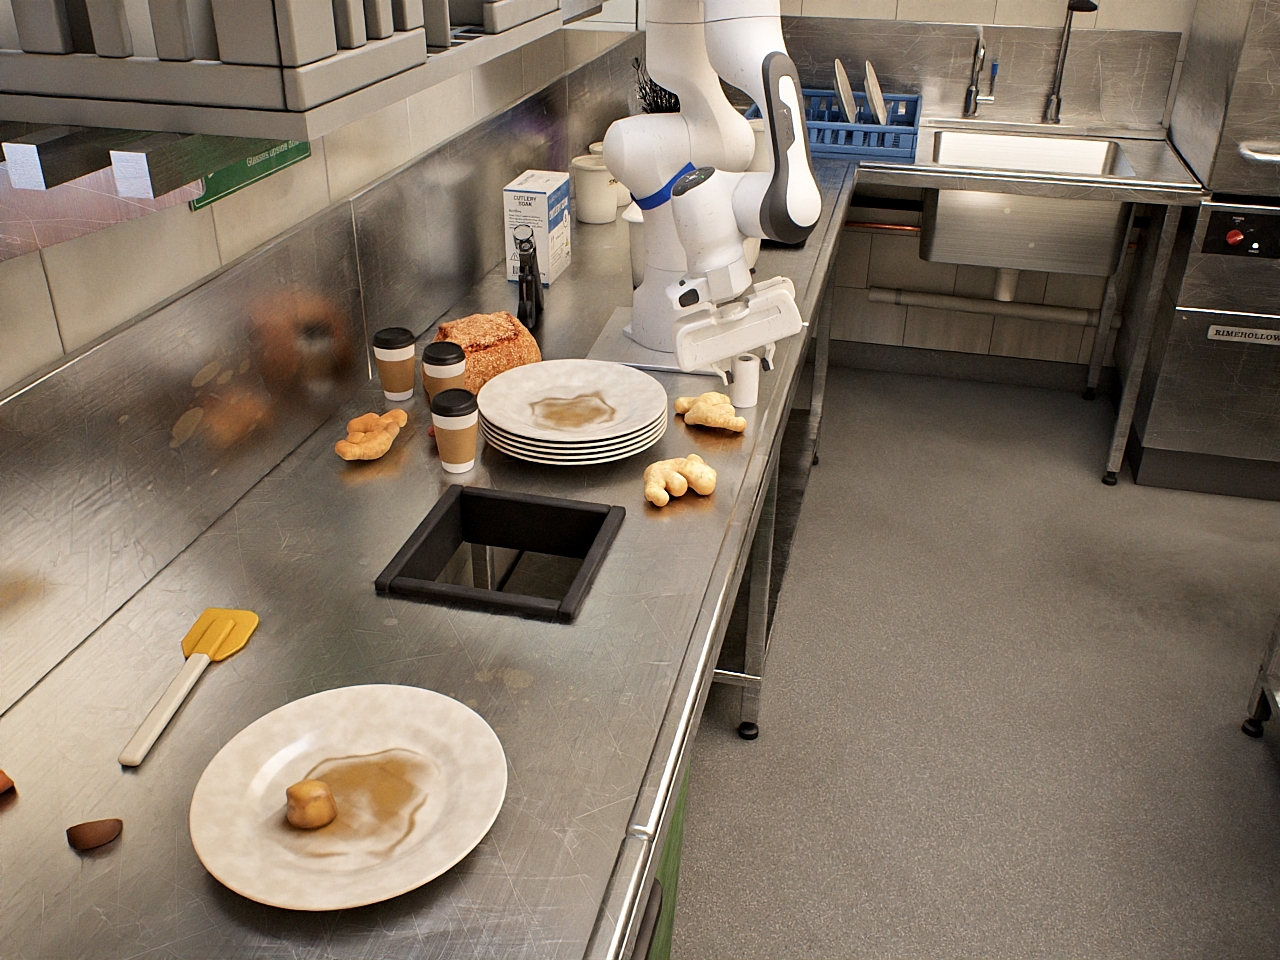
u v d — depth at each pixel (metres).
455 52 0.845
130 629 1.291
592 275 2.372
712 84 1.822
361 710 1.146
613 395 1.750
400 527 1.490
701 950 1.997
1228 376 3.221
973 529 3.245
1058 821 2.272
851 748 2.449
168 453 1.380
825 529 3.236
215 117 0.663
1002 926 2.048
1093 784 2.363
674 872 1.725
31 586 1.179
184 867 0.992
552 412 1.693
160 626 1.296
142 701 1.183
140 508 1.340
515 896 0.969
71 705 1.176
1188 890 2.124
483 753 1.089
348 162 1.772
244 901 0.961
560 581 2.689
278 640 1.276
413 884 0.945
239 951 0.918
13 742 1.127
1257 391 3.222
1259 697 2.449
